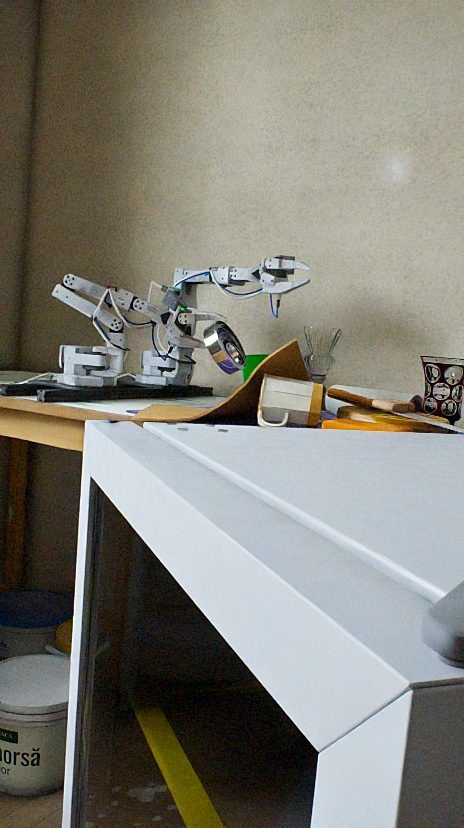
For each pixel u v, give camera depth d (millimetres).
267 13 1631
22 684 1483
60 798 1437
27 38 1988
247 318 1691
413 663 179
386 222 1503
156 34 1801
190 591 325
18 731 1405
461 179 1417
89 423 593
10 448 2123
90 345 1957
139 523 419
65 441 1285
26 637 1800
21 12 1959
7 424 1365
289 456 501
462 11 1401
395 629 200
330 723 201
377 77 1500
